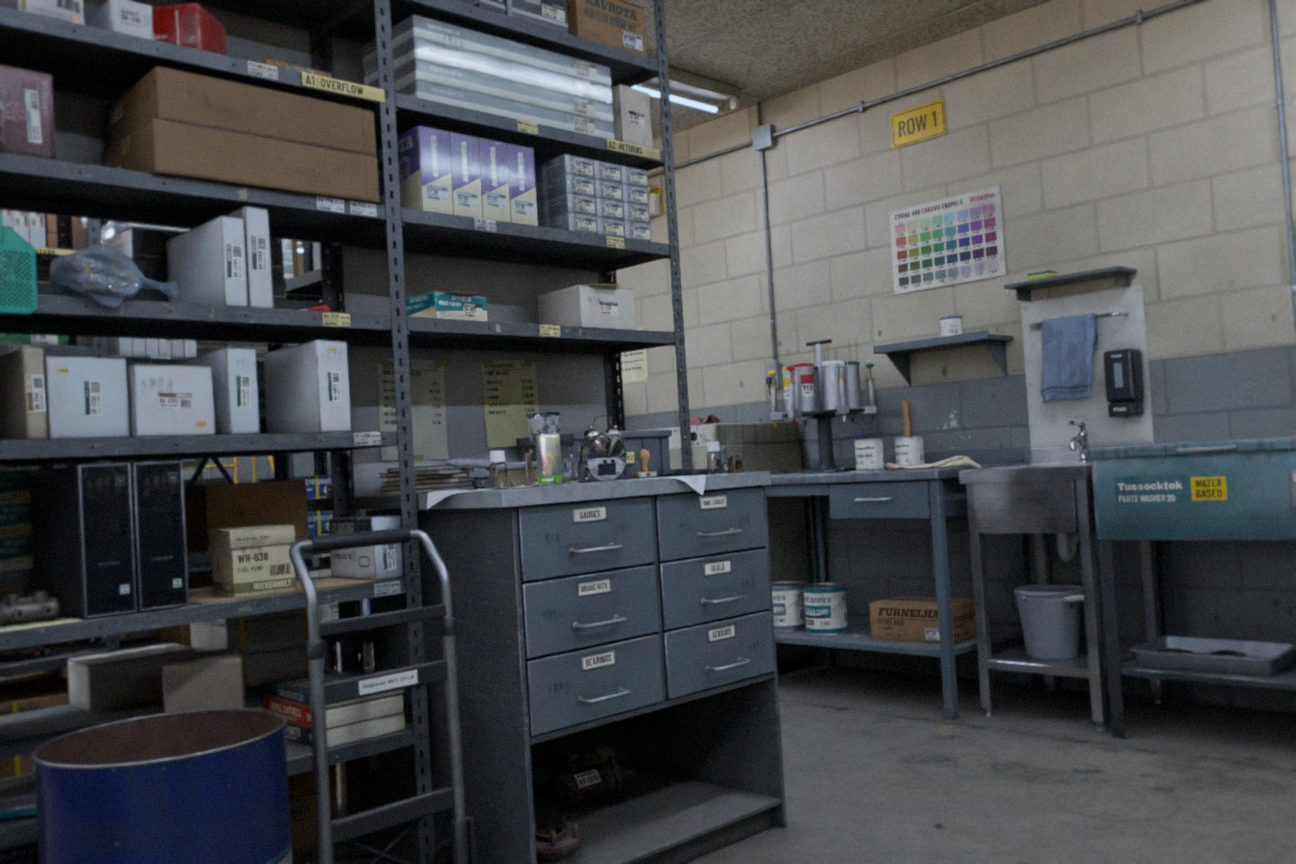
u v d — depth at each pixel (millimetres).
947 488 4068
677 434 4895
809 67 4874
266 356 2568
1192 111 3937
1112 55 4132
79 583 2050
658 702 2623
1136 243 4083
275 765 1880
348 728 2401
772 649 2901
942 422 4666
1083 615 4254
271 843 1852
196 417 2206
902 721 3957
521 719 2340
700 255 5619
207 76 2391
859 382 4697
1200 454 3360
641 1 4083
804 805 3072
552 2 2935
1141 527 3489
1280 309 3749
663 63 3198
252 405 2295
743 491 2862
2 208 2240
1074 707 4010
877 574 4910
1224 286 3873
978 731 3755
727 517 2813
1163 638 3760
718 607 2768
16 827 1934
